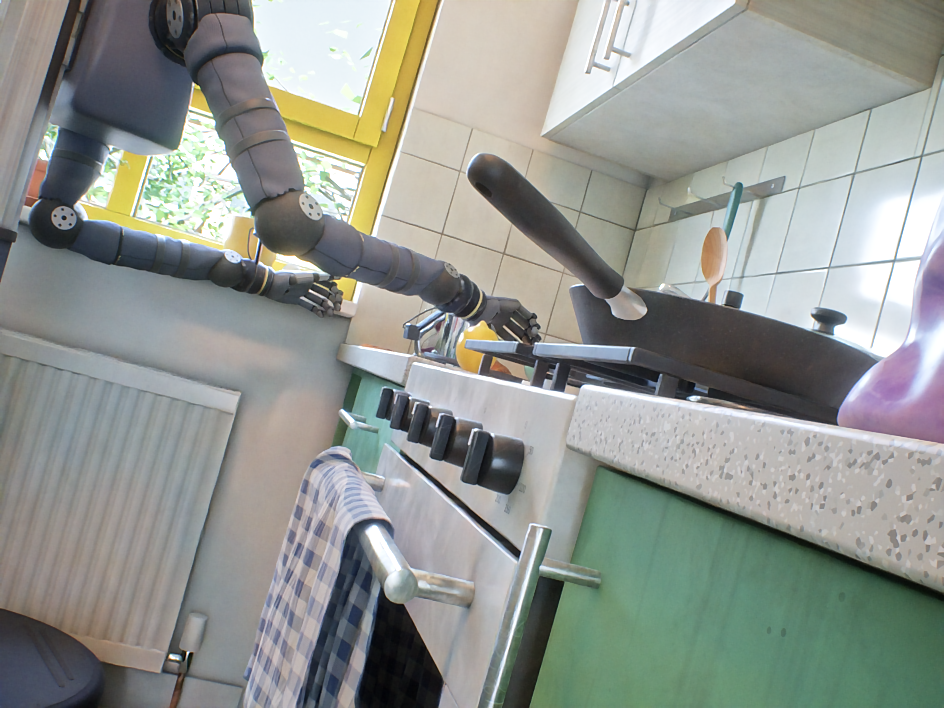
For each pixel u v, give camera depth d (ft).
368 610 2.363
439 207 6.985
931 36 4.214
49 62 4.429
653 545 1.428
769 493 1.038
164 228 6.839
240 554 6.767
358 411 5.320
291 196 4.075
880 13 4.148
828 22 4.088
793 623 1.049
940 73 4.172
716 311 2.026
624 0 5.197
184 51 4.215
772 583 1.109
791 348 2.037
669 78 5.004
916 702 0.844
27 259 6.357
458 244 7.029
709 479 1.175
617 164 6.917
